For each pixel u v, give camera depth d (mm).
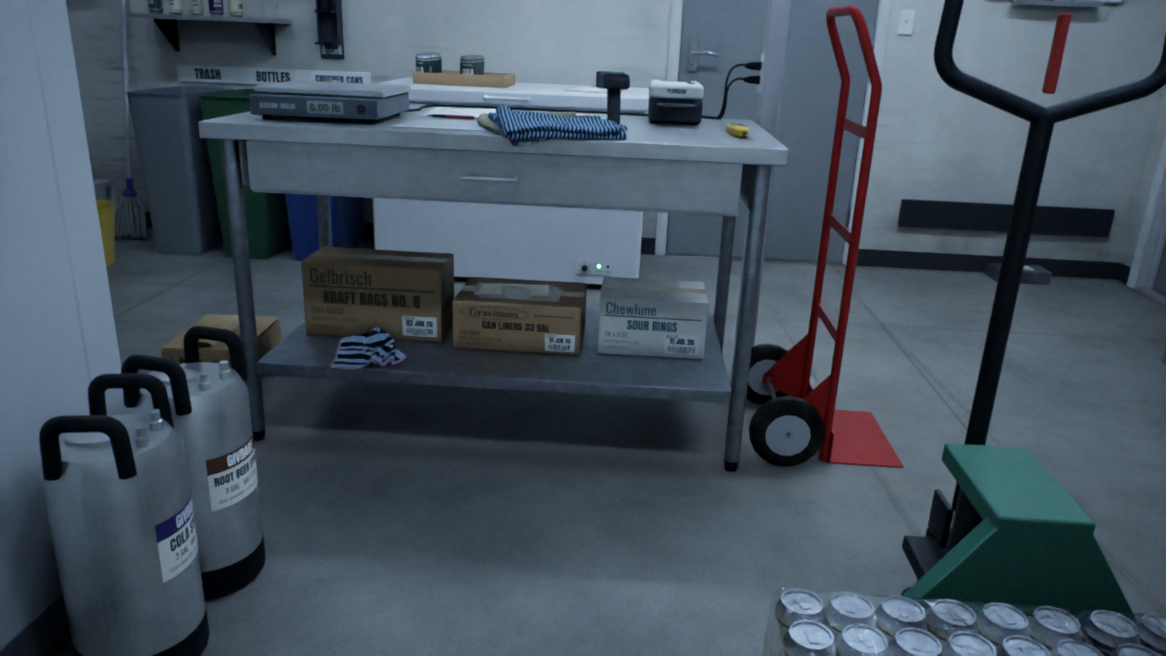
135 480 1348
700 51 4100
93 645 1420
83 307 1568
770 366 2649
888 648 1067
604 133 1981
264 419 2346
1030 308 3832
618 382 2229
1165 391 2948
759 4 4071
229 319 2865
